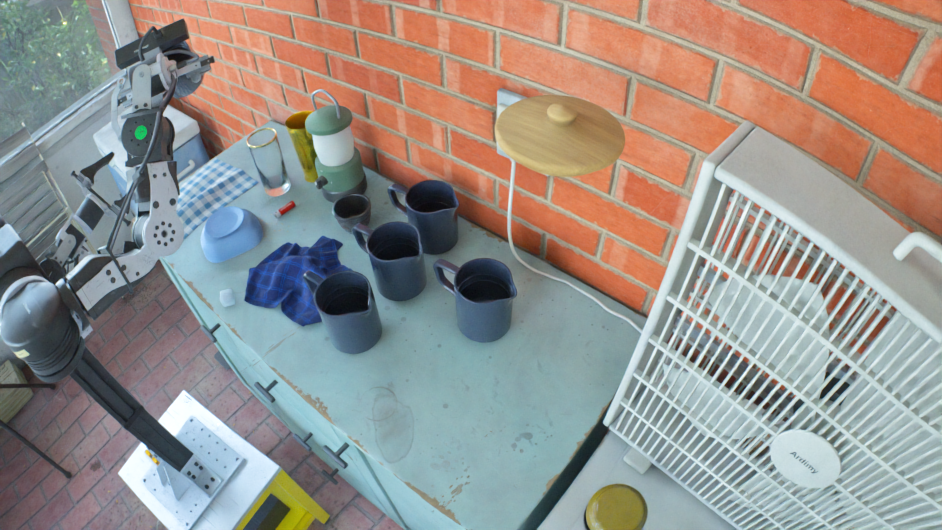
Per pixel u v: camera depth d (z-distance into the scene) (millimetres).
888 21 345
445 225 929
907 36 341
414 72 866
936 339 276
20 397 1610
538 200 883
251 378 1416
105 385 753
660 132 644
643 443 728
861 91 411
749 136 414
